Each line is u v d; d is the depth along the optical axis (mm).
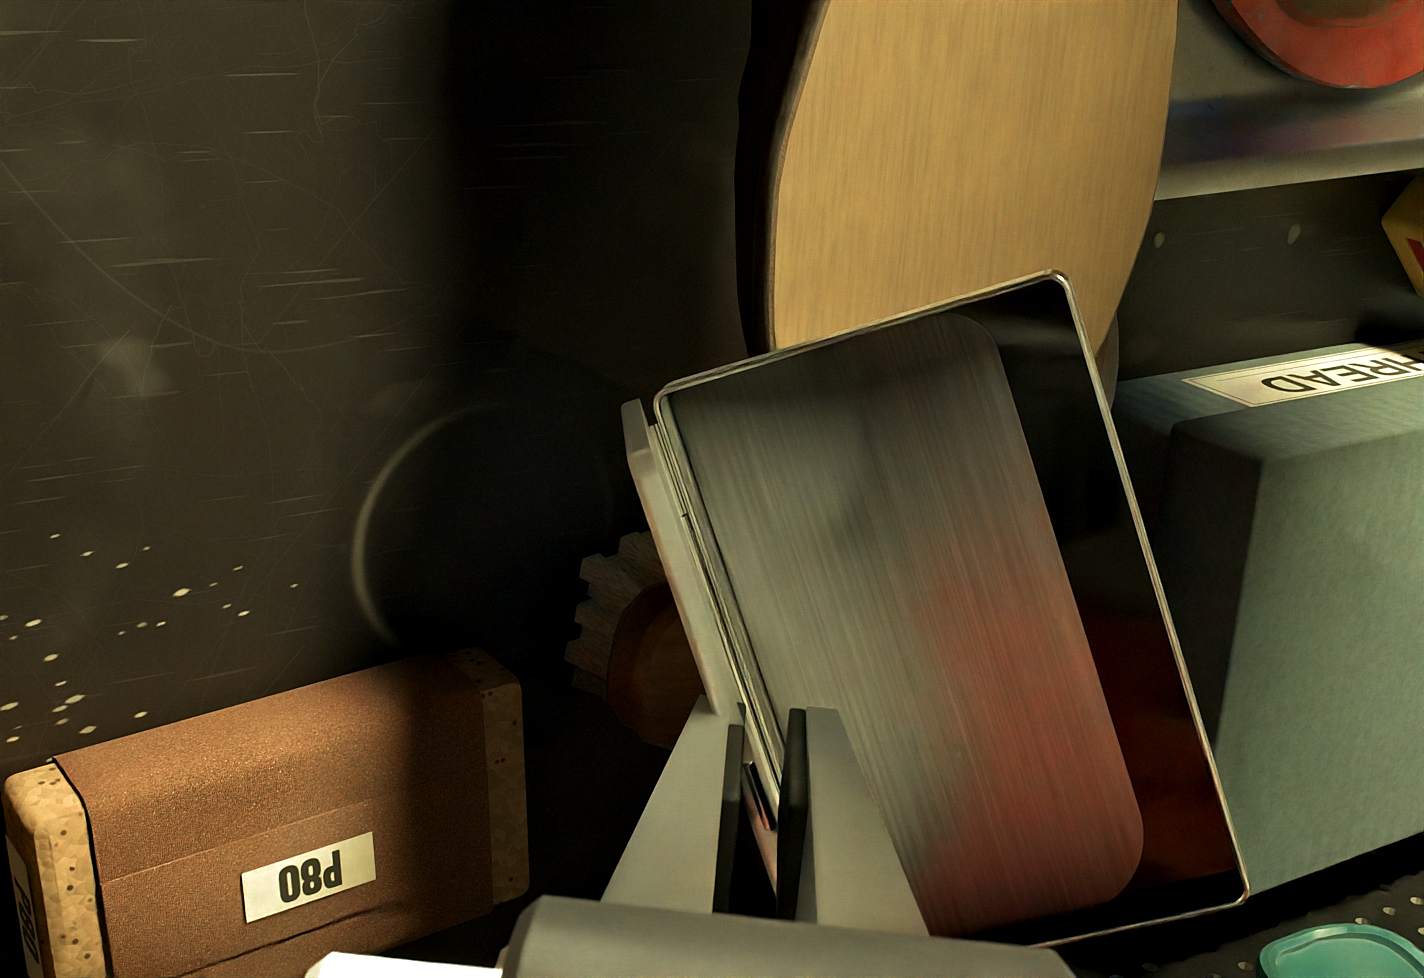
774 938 113
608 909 115
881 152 363
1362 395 551
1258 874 554
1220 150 516
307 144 408
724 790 214
